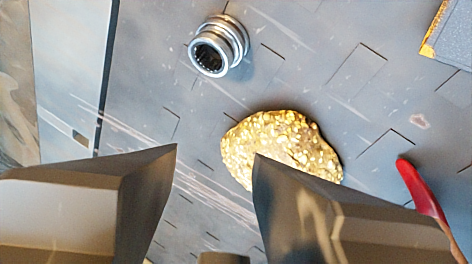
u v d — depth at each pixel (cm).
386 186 38.2
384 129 34.1
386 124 33.7
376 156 36.2
